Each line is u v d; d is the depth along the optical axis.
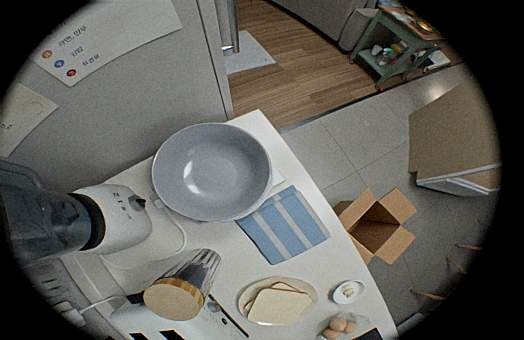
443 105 0.927
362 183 1.282
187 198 0.398
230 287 0.421
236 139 0.396
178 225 0.436
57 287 0.271
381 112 1.374
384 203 0.833
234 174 0.423
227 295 0.417
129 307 0.274
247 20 1.577
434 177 0.977
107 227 0.314
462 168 0.741
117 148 0.403
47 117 0.204
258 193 0.359
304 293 0.379
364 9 0.925
